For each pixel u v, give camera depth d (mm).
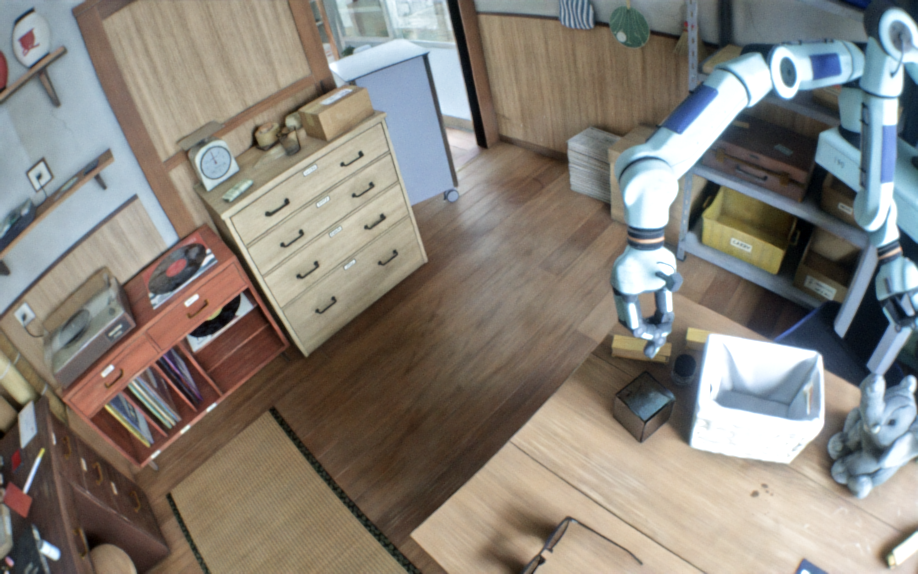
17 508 825
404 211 2180
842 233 1328
